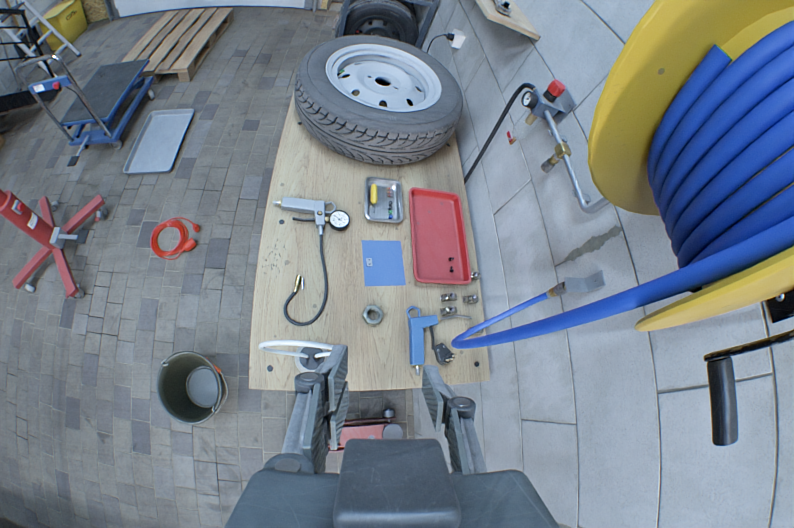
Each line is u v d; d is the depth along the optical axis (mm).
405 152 865
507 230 837
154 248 1354
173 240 1424
